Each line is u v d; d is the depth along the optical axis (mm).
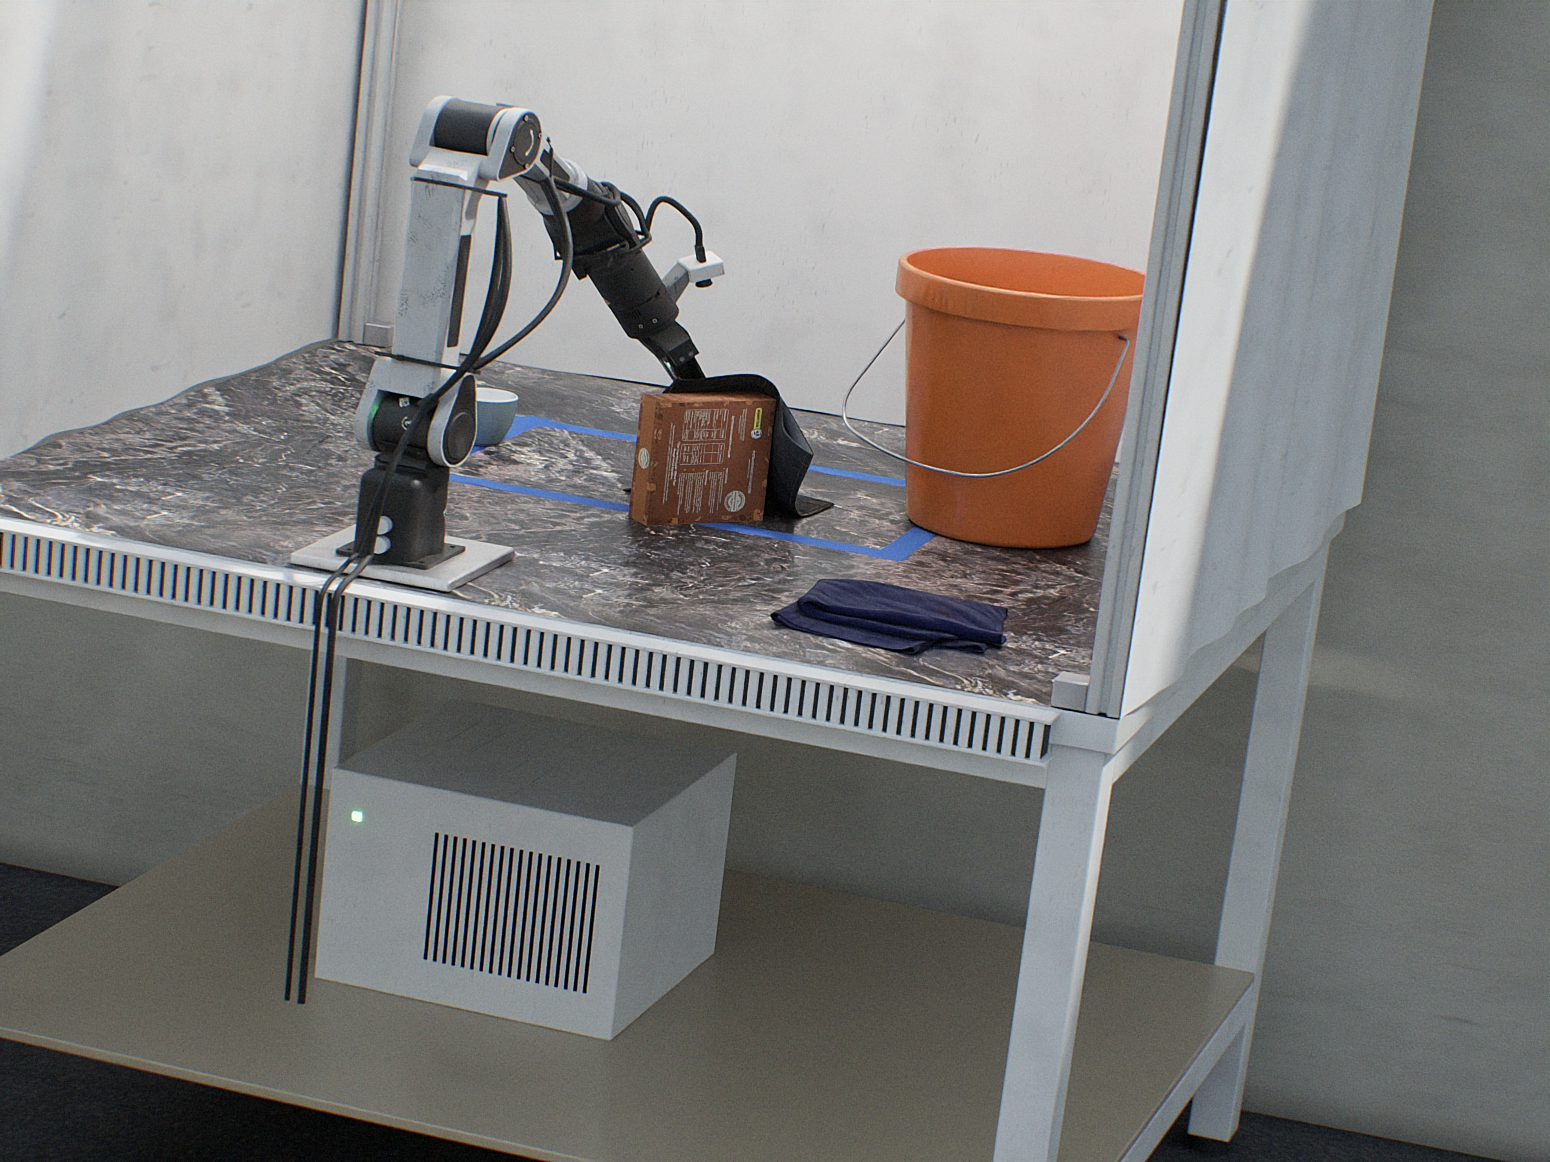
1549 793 4426
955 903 4663
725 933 4368
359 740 4838
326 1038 3953
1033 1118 3520
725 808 4238
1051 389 3886
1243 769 4523
